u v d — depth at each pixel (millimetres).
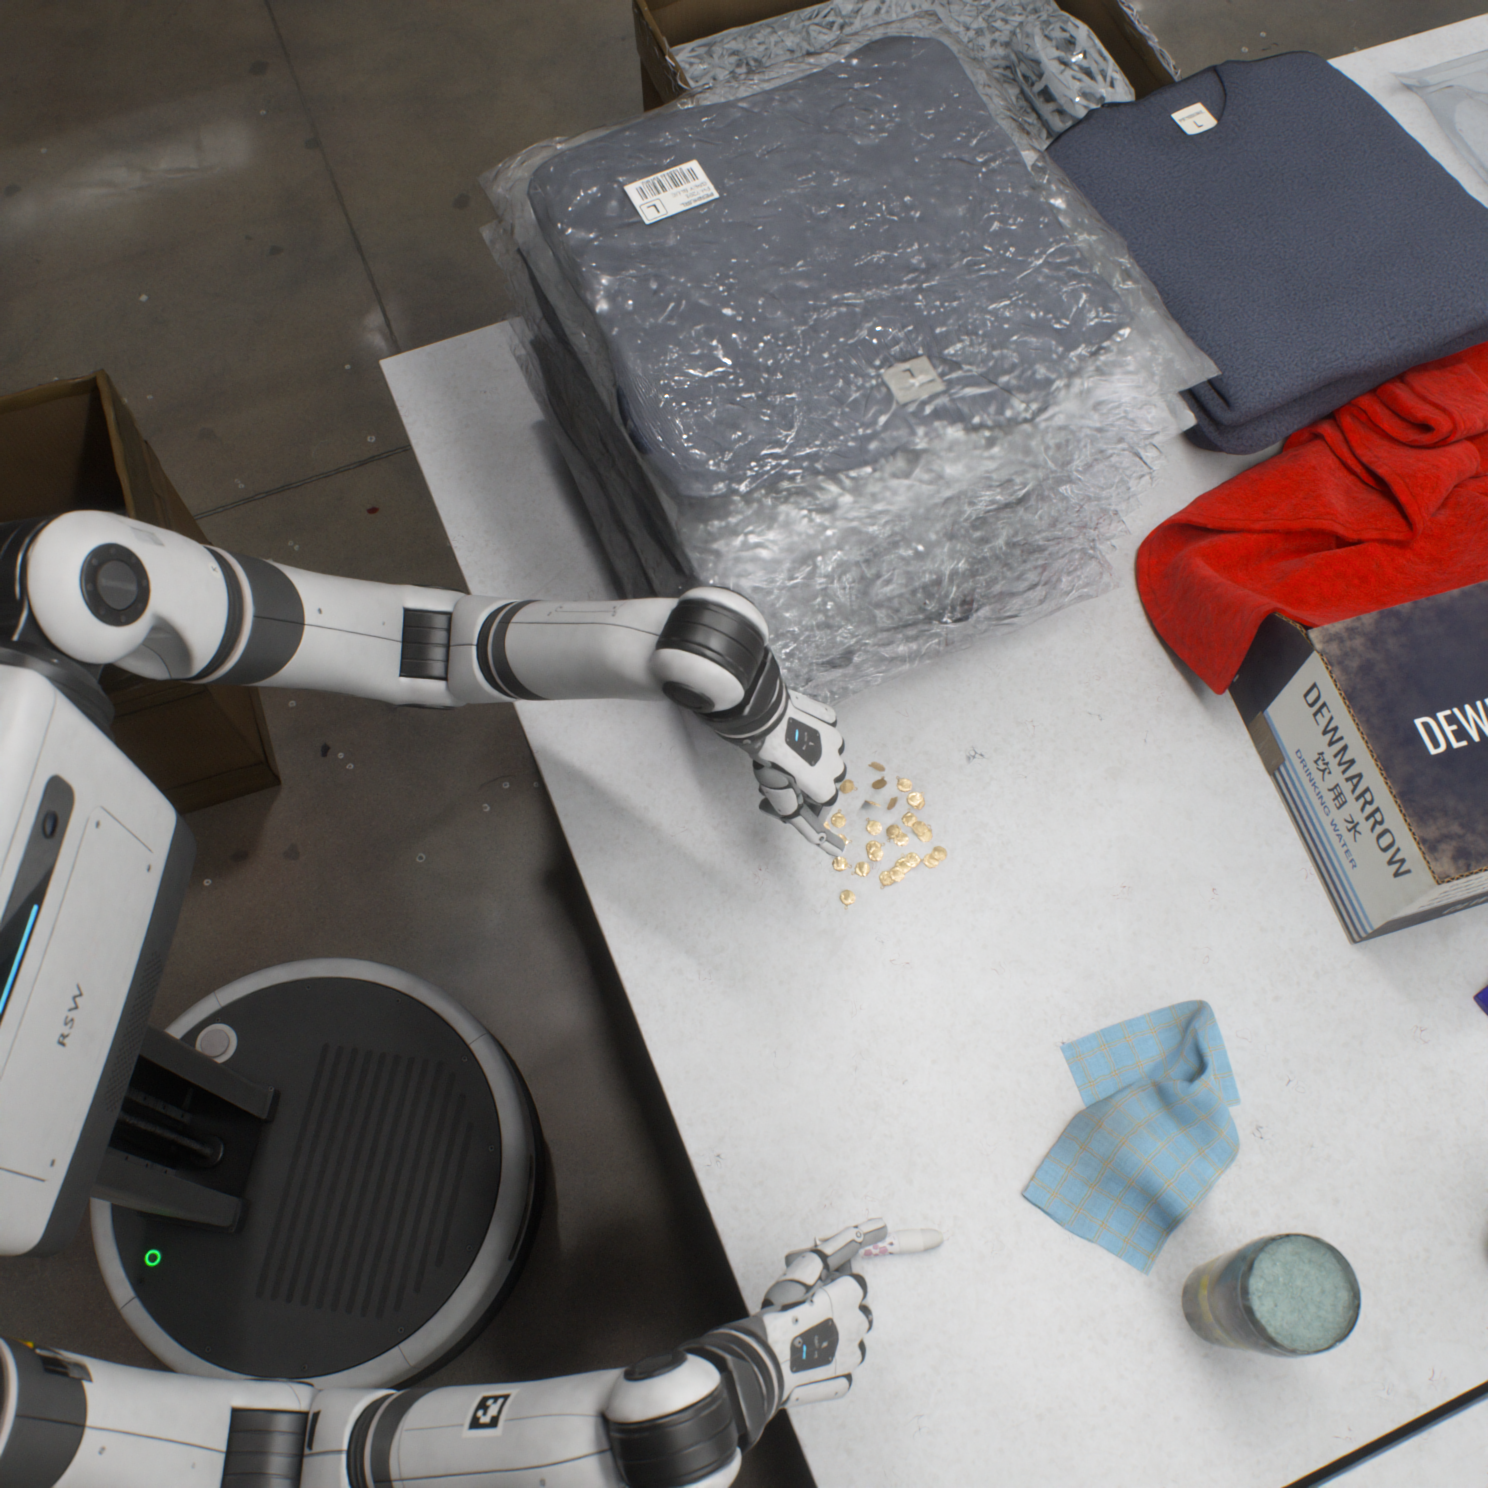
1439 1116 1134
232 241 2623
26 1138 787
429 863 2156
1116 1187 1094
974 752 1255
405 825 2179
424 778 2210
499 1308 1807
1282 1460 1035
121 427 1877
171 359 2518
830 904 1199
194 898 2132
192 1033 1794
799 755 1038
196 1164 1707
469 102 2761
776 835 1223
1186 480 1367
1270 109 1391
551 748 1254
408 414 1391
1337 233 1330
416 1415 862
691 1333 1901
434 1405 862
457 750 2229
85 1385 803
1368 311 1294
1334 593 1269
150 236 2627
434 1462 836
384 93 2769
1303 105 1394
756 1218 1101
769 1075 1143
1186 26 2856
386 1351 1749
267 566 982
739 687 924
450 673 1106
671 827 1225
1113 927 1193
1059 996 1170
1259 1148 1124
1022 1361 1062
